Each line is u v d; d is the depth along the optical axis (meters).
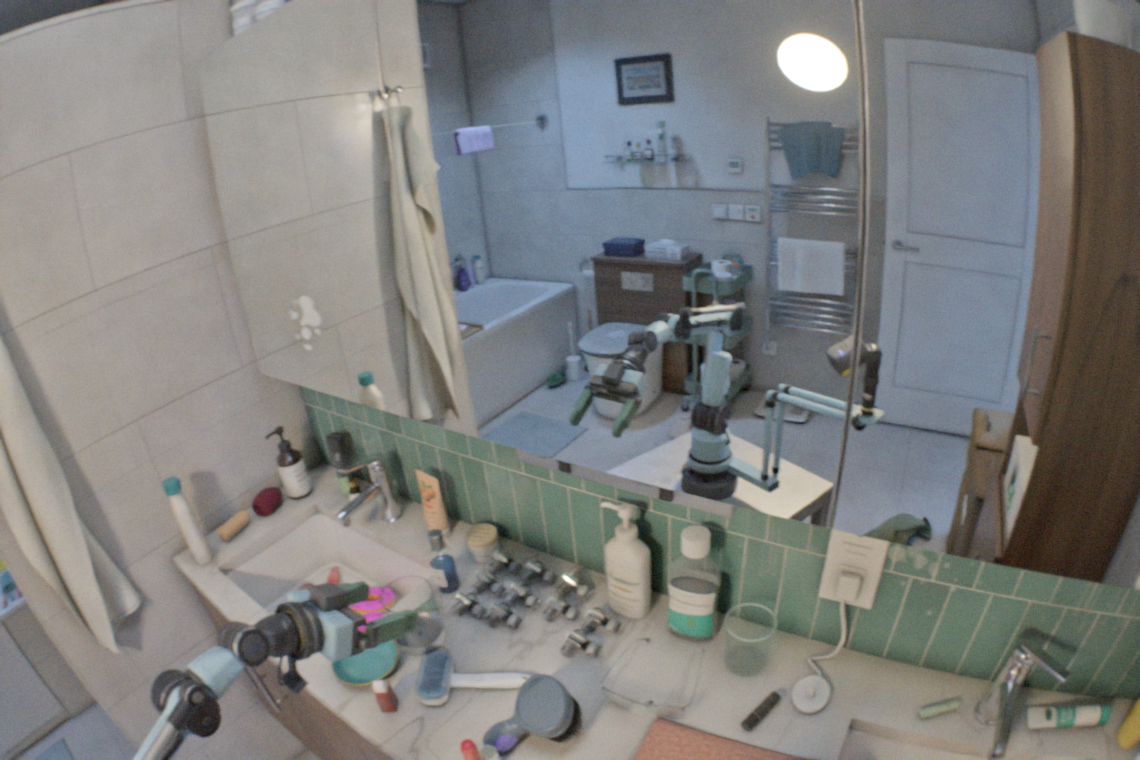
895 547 0.735
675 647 0.909
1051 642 0.624
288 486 1.379
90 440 1.006
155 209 1.057
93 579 0.945
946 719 0.672
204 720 0.445
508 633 0.974
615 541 0.942
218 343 1.255
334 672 0.877
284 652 0.573
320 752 1.254
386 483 1.260
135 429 1.100
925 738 0.662
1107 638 0.559
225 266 1.236
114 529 1.067
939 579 0.710
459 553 1.181
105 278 0.989
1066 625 0.602
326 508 1.362
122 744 1.480
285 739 1.522
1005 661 0.615
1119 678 0.551
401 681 0.886
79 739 1.441
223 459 1.306
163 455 1.167
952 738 0.639
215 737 1.305
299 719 1.175
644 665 0.883
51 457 0.882
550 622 0.990
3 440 0.815
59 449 0.941
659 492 0.775
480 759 0.702
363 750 0.922
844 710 0.739
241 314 1.295
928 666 0.767
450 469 1.225
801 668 0.828
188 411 1.211
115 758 1.413
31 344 0.862
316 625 0.604
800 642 0.876
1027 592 0.631
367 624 0.644
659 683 0.847
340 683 0.881
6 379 0.775
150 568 1.151
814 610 0.854
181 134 1.064
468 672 0.899
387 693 0.808
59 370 0.927
